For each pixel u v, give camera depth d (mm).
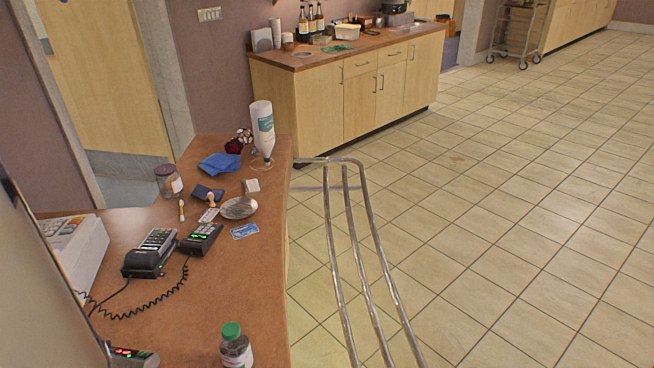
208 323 1006
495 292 2159
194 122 3101
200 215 1392
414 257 2407
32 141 1600
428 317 2035
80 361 532
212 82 3075
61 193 1766
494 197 2906
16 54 1528
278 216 1374
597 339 1897
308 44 3308
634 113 4072
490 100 4500
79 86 2894
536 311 2045
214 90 3113
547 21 5421
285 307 1050
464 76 5239
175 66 2738
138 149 3091
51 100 1691
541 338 1911
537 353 1846
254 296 1076
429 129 3912
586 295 2121
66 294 530
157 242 1218
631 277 2217
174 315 1031
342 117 3345
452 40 6890
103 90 2864
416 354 1034
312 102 3047
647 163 3237
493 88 4823
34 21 3536
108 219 1392
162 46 2638
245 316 1021
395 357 1852
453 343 1904
